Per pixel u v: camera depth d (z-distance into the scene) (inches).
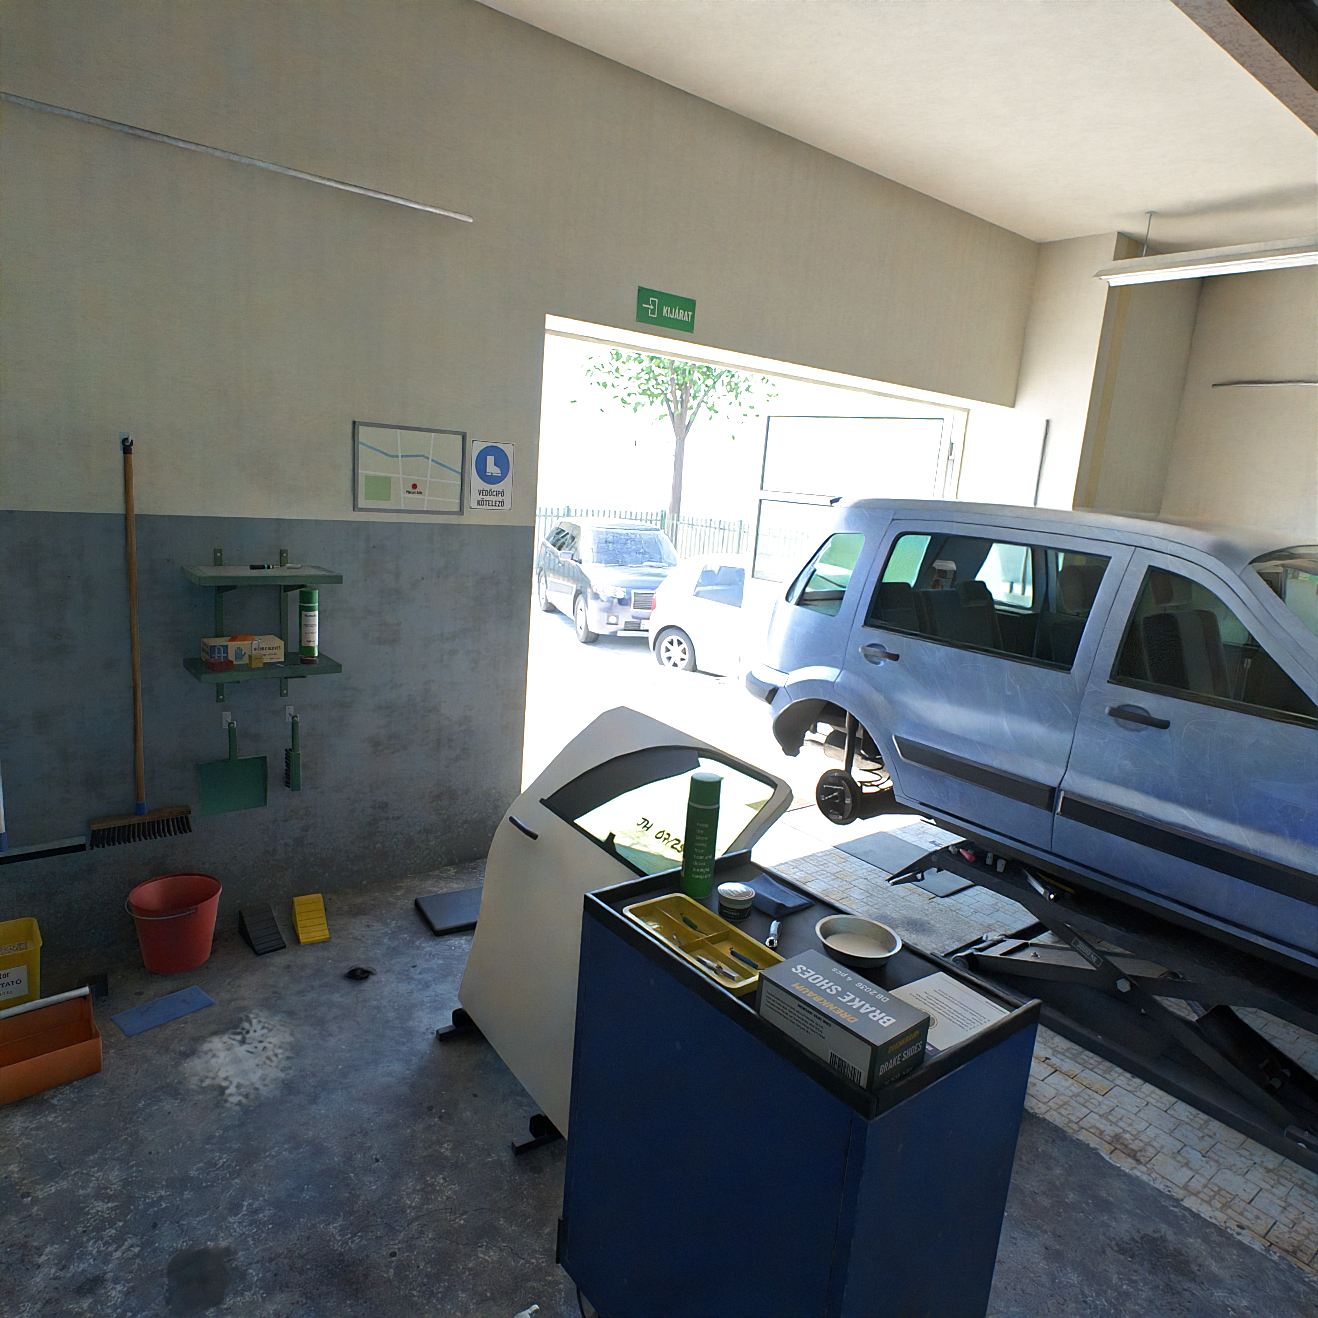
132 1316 72.56
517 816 122.45
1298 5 113.77
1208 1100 107.20
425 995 118.73
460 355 139.38
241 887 134.91
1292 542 117.55
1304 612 232.33
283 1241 80.47
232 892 134.22
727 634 398.78
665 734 117.11
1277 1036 125.16
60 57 102.73
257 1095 98.20
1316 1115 108.91
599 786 116.66
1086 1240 87.76
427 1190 87.35
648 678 311.85
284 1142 91.88
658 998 60.67
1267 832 99.10
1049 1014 122.46
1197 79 136.14
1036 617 179.18
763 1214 53.90
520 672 157.86
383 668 141.90
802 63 141.25
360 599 137.34
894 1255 51.90
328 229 123.98
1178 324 241.81
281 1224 82.31
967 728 127.28
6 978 107.38
